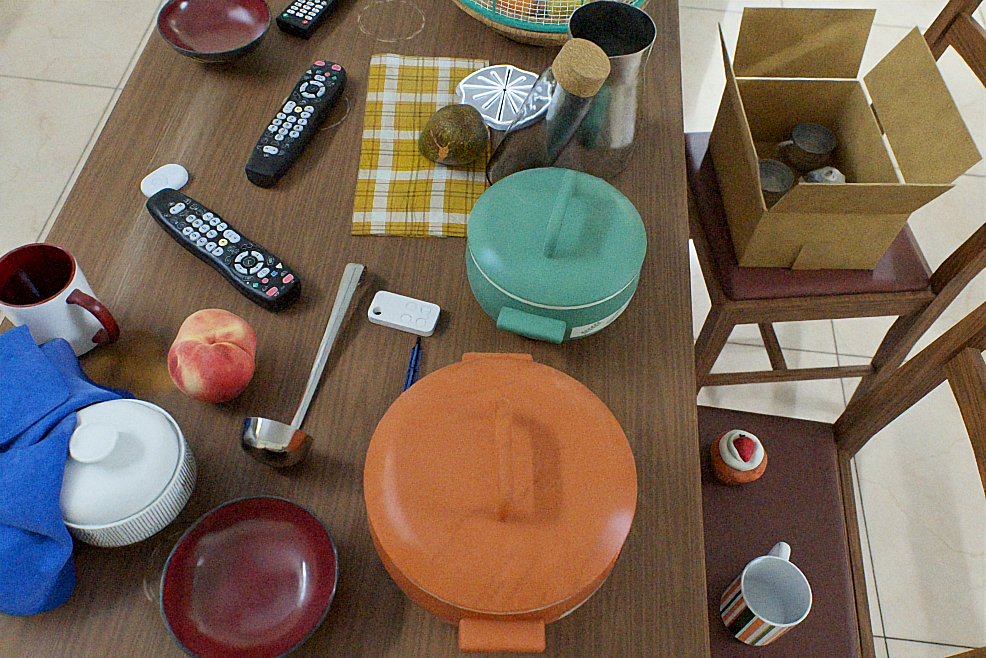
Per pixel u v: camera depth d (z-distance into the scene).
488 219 0.876
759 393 1.786
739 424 1.201
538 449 0.711
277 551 0.764
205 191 1.025
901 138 1.308
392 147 1.080
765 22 1.361
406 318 0.922
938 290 1.376
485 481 0.692
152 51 1.163
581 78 0.862
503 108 1.114
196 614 0.722
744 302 1.352
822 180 1.394
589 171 1.047
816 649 1.031
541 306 0.842
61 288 0.905
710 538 1.103
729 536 1.106
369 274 0.967
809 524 1.121
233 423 0.852
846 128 1.455
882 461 1.710
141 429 0.729
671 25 1.255
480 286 0.882
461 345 0.918
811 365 1.832
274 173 1.015
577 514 0.684
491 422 0.724
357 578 0.770
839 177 1.403
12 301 0.861
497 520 0.675
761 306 1.353
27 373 0.759
